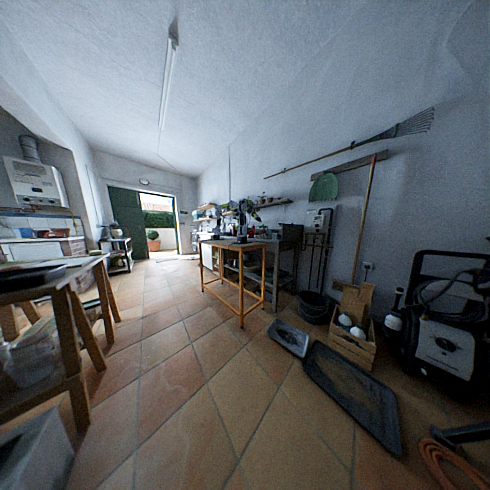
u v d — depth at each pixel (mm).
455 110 698
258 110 1705
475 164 673
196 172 3556
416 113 794
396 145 869
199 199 3983
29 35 1046
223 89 1451
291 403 607
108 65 1240
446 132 725
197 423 543
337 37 1030
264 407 592
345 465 447
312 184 1322
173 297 1555
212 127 1989
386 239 958
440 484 411
